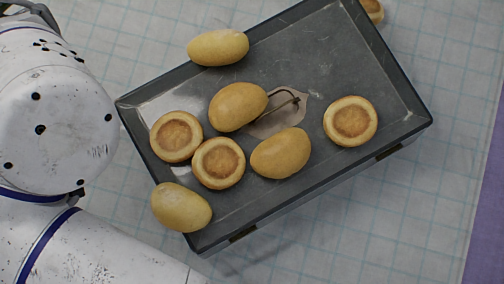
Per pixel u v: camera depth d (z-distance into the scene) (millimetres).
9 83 511
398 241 1107
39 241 559
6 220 561
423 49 1180
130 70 1178
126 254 568
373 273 1096
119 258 563
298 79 1029
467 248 1103
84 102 517
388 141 1014
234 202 993
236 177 972
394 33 1188
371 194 1125
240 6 1203
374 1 1169
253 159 969
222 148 973
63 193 548
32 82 501
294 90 1027
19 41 577
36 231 563
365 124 981
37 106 502
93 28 1197
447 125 1149
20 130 504
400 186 1127
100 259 559
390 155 1139
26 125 504
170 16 1200
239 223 989
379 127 1015
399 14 1195
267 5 1202
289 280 1095
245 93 975
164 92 1025
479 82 1166
